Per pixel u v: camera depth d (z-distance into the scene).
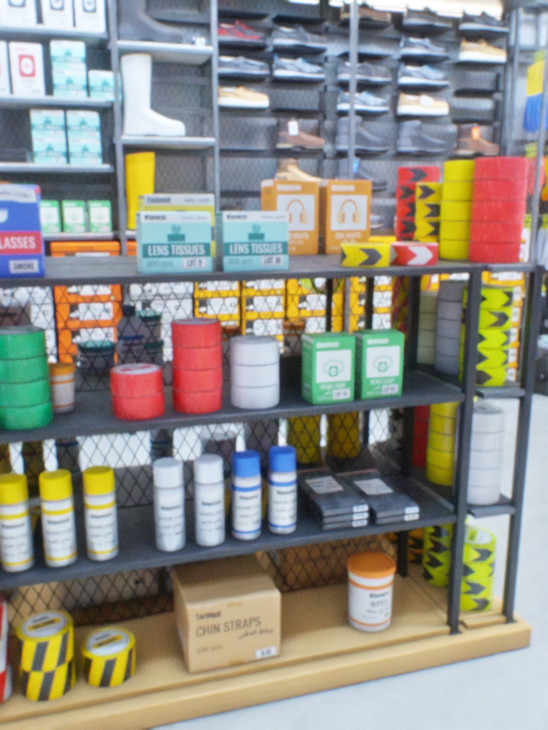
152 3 3.566
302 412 1.539
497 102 4.209
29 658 1.505
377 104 3.827
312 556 1.995
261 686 1.620
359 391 1.620
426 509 1.761
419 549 2.092
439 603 1.906
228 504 1.687
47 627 1.541
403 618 1.837
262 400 1.532
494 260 1.653
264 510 1.703
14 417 1.380
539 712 1.611
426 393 1.660
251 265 1.459
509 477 3.001
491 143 4.113
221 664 1.636
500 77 4.177
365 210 1.959
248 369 1.515
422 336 1.959
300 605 1.897
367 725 1.570
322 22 3.716
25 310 1.727
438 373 1.858
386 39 3.967
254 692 1.618
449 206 1.768
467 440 1.684
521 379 1.715
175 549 1.544
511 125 4.115
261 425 2.013
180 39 3.369
